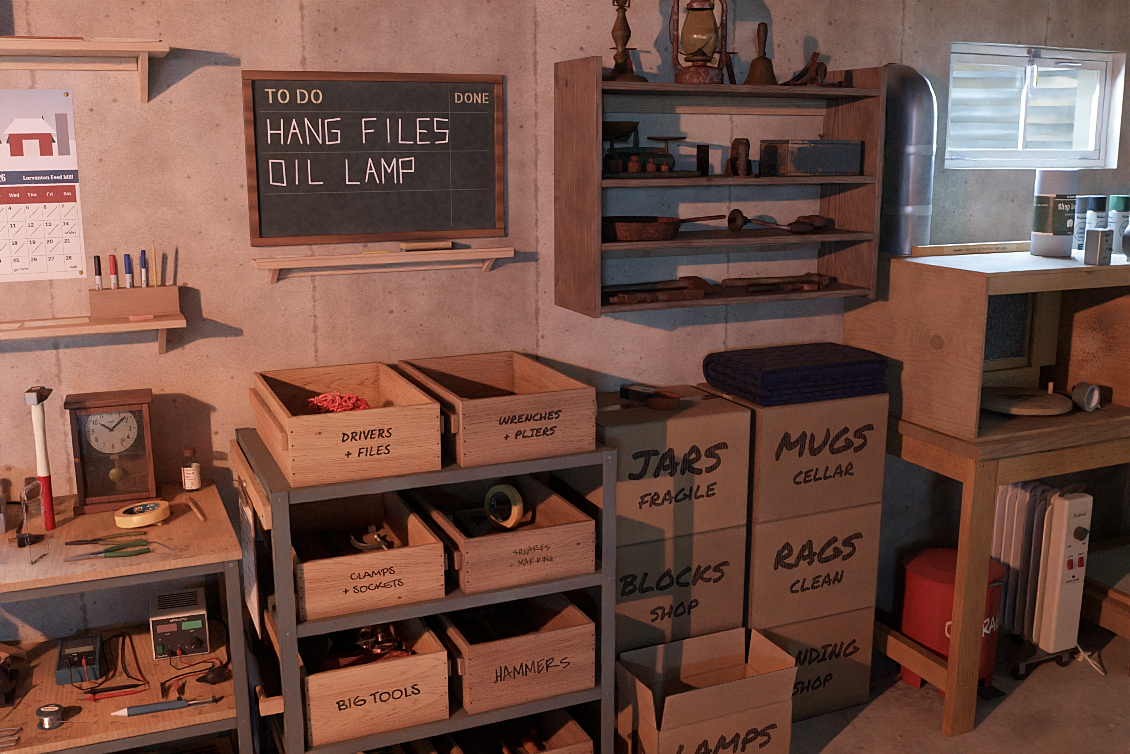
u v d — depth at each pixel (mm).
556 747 2659
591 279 2778
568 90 2808
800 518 3059
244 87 2565
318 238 2704
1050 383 3287
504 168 2882
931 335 3064
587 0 2886
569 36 2885
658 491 2847
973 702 3118
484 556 2464
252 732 2502
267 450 2535
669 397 2932
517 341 2992
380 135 2728
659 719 2956
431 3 2722
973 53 3509
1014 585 3507
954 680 3074
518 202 2916
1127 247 3087
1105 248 3019
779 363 2982
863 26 3252
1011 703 3296
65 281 2502
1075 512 3286
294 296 2724
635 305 2822
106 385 2582
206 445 2705
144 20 2465
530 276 2971
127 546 2244
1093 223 3644
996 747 3054
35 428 2298
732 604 3017
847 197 3182
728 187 3168
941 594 3293
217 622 2729
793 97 3166
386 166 2748
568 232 2885
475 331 2937
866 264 3130
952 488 3757
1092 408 3240
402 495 2857
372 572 2367
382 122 2723
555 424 2475
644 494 2831
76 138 2454
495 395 2934
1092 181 3756
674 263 3143
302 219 2689
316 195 2692
